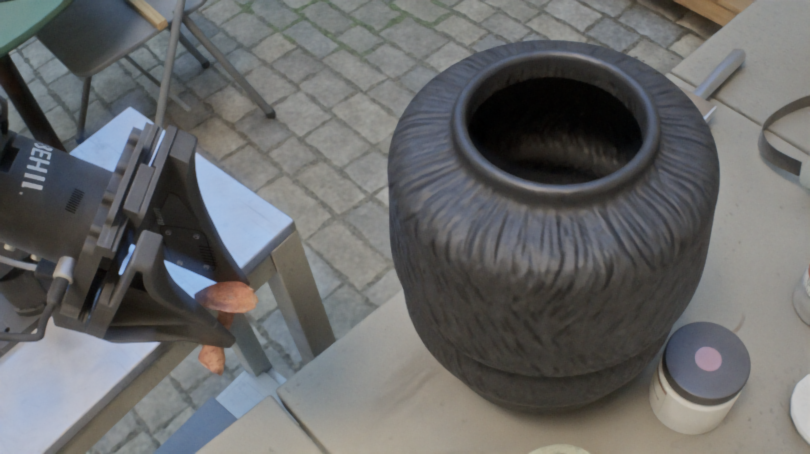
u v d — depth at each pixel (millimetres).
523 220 421
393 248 507
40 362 703
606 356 462
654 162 434
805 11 950
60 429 657
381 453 640
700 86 840
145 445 1565
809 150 802
